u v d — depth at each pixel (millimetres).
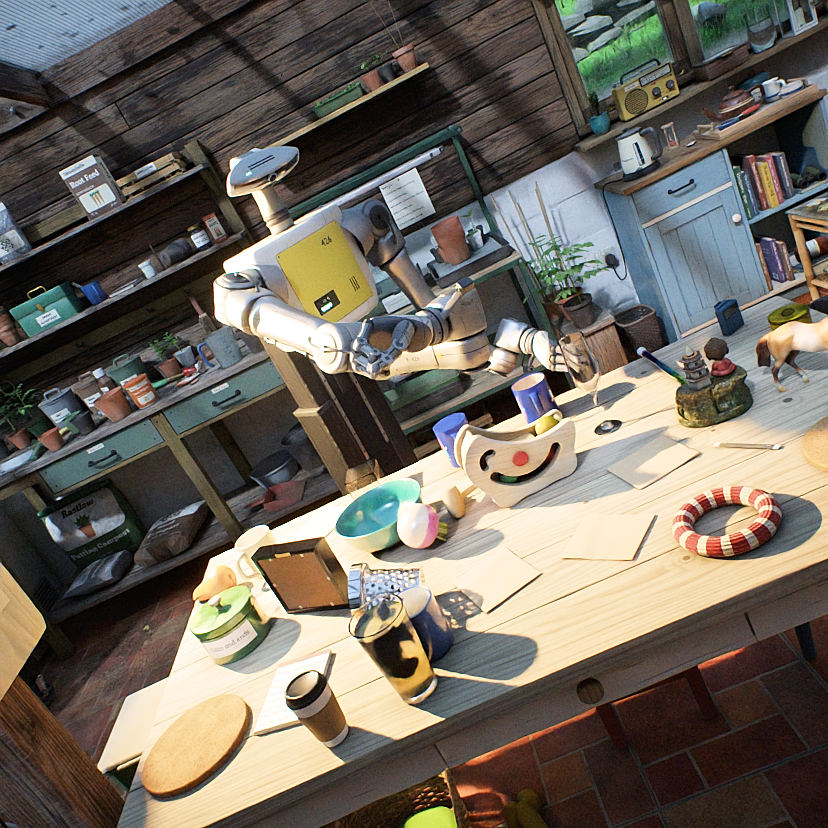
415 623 1162
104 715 3049
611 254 3734
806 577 1035
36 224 3537
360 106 3449
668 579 1122
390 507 1666
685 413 1450
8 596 1543
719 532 1162
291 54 3359
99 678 3334
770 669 1850
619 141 3292
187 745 1280
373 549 1523
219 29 3308
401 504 1656
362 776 1190
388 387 3931
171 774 1234
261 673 1385
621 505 1333
